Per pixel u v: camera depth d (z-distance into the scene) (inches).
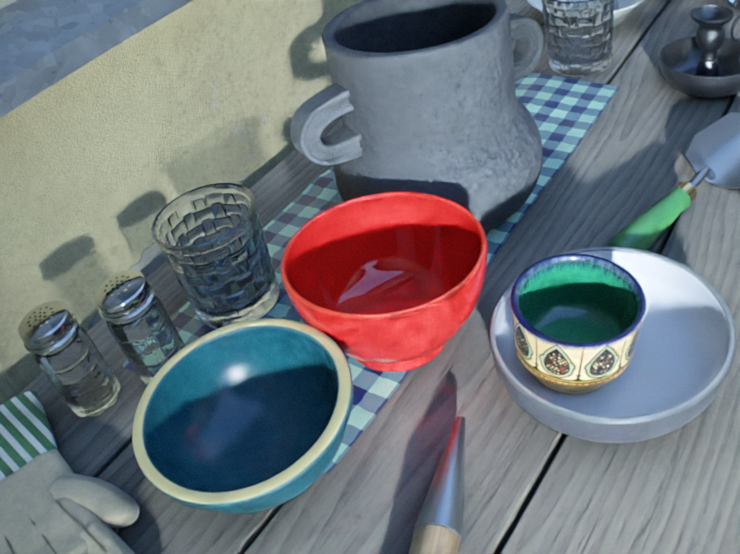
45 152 24.10
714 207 24.40
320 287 22.36
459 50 20.88
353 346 19.28
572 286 20.21
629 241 22.02
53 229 25.17
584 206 25.84
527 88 33.12
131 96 26.46
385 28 25.81
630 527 16.34
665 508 16.50
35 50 21.85
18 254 24.23
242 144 32.03
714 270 22.11
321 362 19.55
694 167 25.66
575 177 27.28
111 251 27.60
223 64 29.81
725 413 18.11
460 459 17.89
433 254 22.82
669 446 17.76
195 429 19.98
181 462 18.93
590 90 32.09
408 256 23.25
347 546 17.51
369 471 19.11
